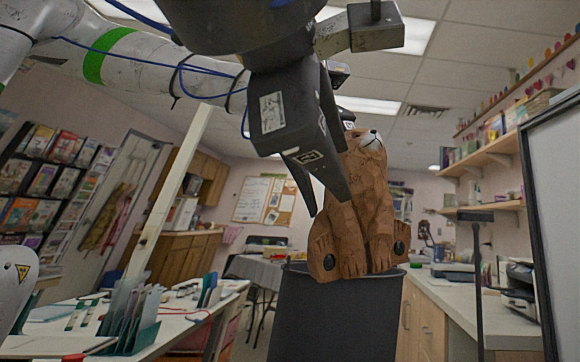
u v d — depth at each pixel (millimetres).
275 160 7682
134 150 4529
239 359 3183
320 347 591
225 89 638
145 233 2161
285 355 599
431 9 2070
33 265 495
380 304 654
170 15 176
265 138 194
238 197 7133
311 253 313
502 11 2047
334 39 241
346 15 254
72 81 3483
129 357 1079
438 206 7742
